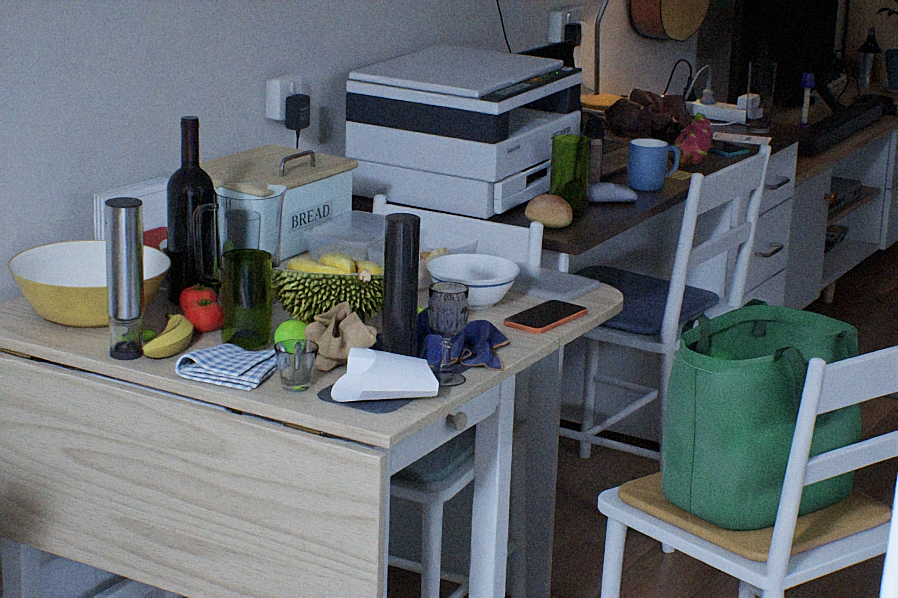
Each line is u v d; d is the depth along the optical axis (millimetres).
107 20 3207
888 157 5791
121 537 2872
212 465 2745
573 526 4139
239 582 2775
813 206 5206
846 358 3064
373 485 2607
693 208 3811
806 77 5528
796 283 5202
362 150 3753
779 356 2970
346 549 2659
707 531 3024
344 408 2693
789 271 5134
